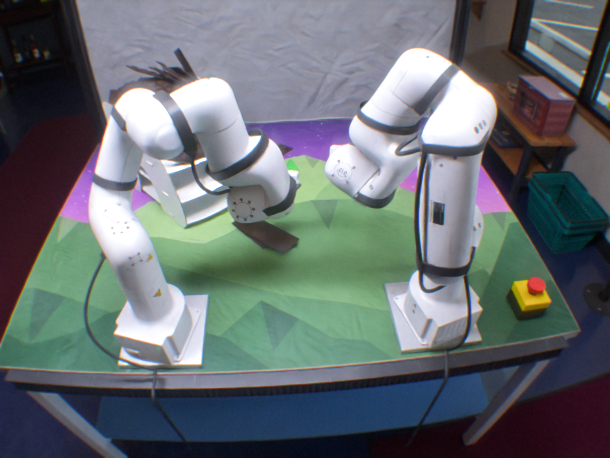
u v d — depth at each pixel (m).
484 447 1.304
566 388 1.440
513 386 0.996
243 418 1.217
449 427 1.378
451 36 1.270
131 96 0.591
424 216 0.534
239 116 0.623
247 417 1.220
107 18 1.149
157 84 1.025
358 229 1.042
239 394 0.765
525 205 2.322
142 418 1.205
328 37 1.273
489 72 3.041
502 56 2.801
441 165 0.471
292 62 1.324
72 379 0.733
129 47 1.231
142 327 0.725
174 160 0.957
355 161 0.683
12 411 1.395
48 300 0.879
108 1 1.111
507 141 2.521
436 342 0.751
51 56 3.992
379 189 0.669
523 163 2.169
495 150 2.503
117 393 0.748
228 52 1.285
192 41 1.241
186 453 1.335
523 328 0.802
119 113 0.595
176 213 1.042
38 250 2.104
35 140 3.101
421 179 0.495
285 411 1.235
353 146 0.704
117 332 0.716
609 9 1.640
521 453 1.266
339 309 0.861
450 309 0.743
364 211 1.093
